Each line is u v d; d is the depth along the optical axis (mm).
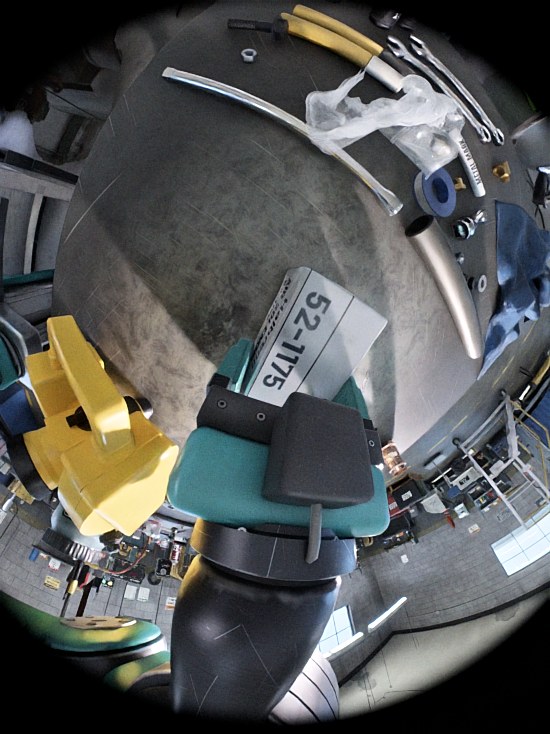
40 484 54
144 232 114
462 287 120
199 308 152
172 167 90
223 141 84
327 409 59
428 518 3819
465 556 1977
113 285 131
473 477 2261
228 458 56
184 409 206
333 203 115
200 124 73
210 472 51
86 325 144
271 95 63
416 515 4211
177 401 200
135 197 97
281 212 119
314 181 106
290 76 51
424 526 3741
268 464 55
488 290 151
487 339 189
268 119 76
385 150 86
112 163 75
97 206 92
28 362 81
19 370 178
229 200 111
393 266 142
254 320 161
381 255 137
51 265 384
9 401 864
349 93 58
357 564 4030
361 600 2703
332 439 50
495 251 123
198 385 190
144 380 183
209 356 175
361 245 133
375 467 69
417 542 3422
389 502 2628
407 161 89
